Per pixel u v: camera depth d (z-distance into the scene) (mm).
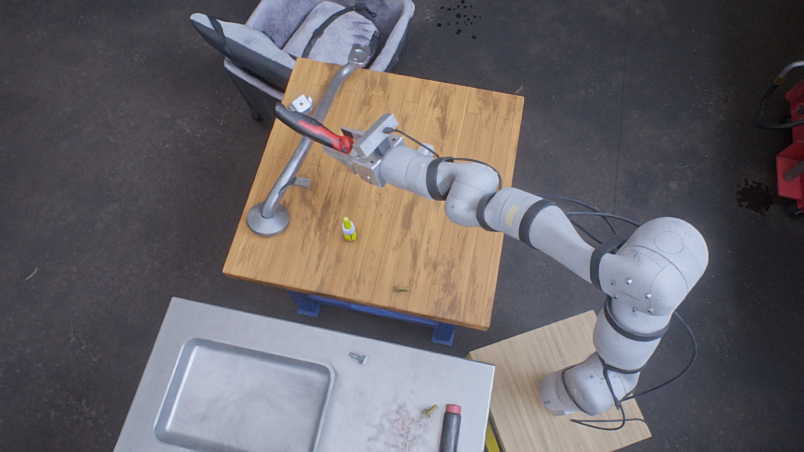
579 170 1963
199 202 1910
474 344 1729
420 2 2253
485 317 1137
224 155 1980
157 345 936
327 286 1161
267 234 1169
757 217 1896
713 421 1645
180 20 2213
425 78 2111
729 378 1692
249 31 1669
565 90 2092
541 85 2100
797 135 1890
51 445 1613
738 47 2172
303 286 1161
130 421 890
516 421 1235
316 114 1230
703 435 1630
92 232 1866
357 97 1341
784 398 1671
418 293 1156
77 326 1745
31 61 2134
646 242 628
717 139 2013
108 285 1796
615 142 2007
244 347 895
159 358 928
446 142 1294
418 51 2159
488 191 843
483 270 1175
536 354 1291
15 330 1740
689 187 1939
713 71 2128
